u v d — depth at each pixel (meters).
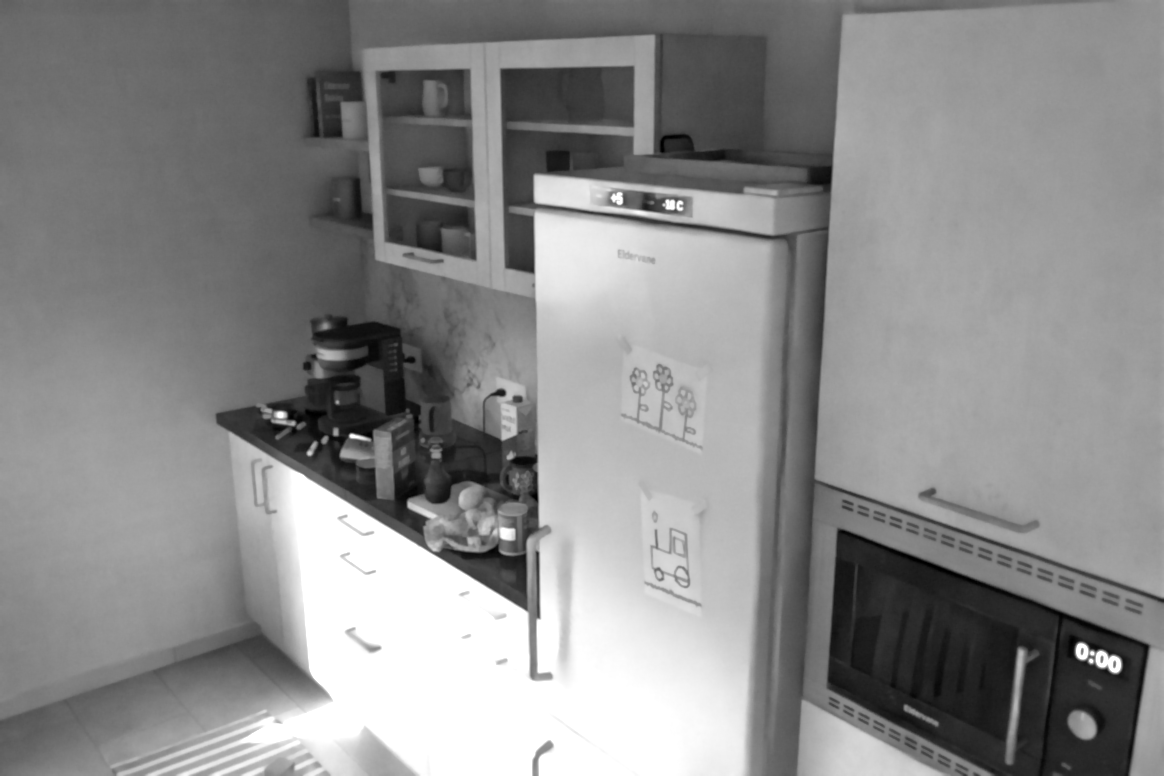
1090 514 1.416
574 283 2.020
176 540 3.859
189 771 3.316
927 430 1.586
